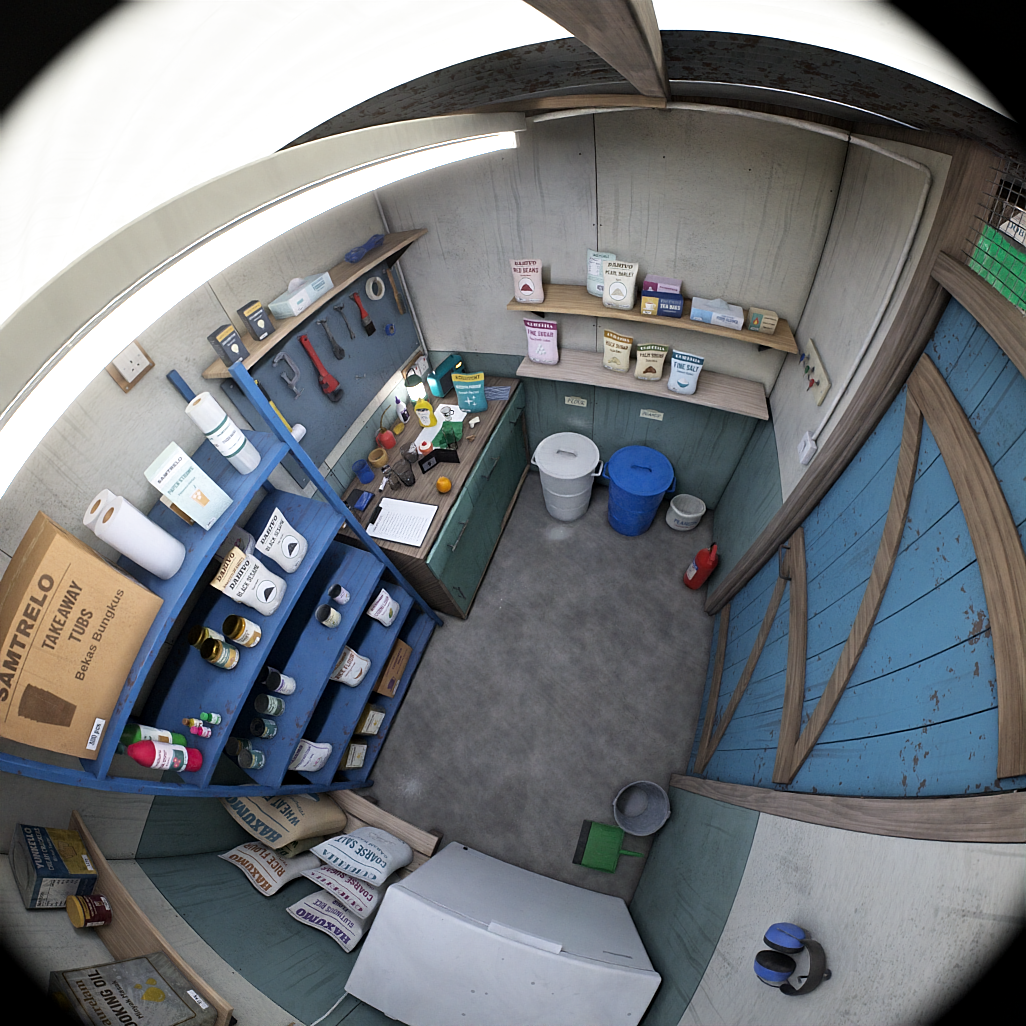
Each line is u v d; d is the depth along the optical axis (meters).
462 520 1.782
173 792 0.670
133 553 0.631
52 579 0.428
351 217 1.281
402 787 1.775
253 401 0.802
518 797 1.691
